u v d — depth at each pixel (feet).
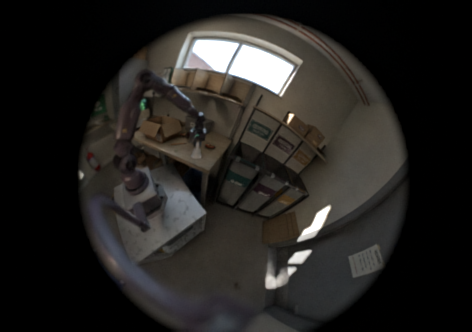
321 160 2.859
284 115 2.416
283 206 3.743
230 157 2.276
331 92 1.238
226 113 2.647
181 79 1.360
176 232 1.082
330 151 2.449
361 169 1.146
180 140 1.897
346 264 0.722
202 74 1.305
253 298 1.608
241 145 3.322
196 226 2.737
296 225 2.936
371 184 0.793
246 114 2.618
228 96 1.677
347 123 1.590
